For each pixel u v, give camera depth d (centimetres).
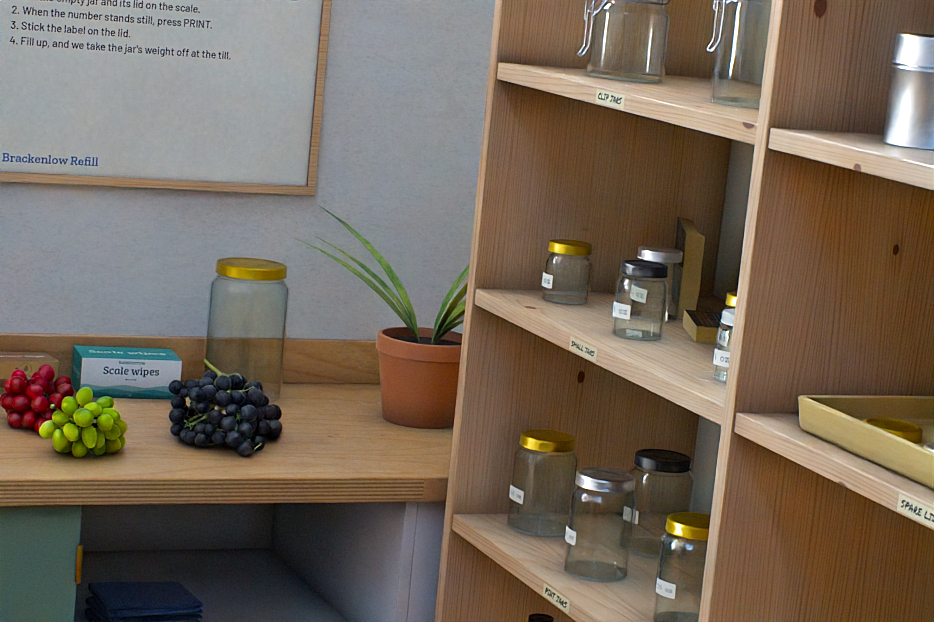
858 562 249.7
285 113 355.9
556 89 282.4
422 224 369.2
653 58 307.7
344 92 359.8
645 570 290.9
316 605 339.5
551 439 302.2
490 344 306.5
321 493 306.1
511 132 301.7
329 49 357.5
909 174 211.7
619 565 292.0
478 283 304.1
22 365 336.0
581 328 281.2
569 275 309.1
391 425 340.7
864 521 249.0
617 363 265.3
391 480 309.7
